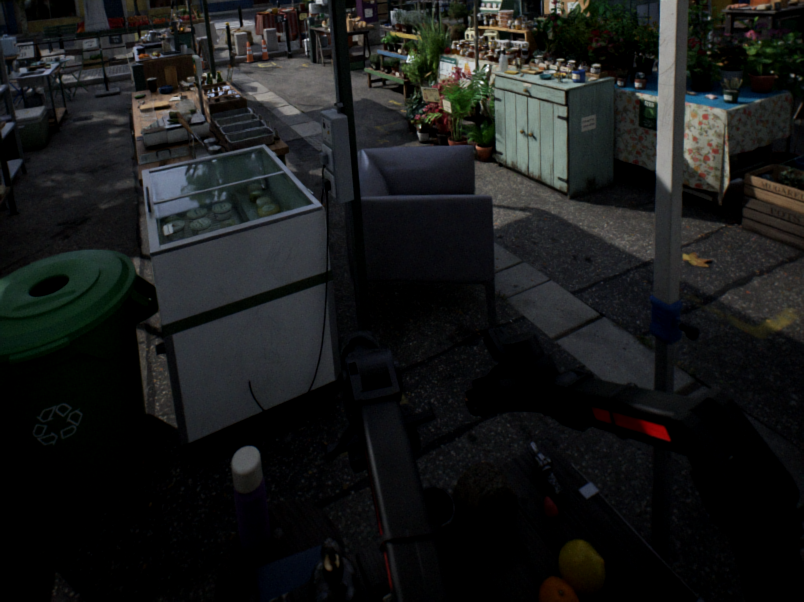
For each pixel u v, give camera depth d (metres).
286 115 6.512
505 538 0.855
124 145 5.824
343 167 1.814
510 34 7.235
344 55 1.796
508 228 3.311
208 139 2.886
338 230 3.483
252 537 1.129
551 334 2.354
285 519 1.228
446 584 0.458
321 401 2.070
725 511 0.545
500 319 2.478
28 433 1.623
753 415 1.875
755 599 0.539
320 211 1.891
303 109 6.728
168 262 1.684
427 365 2.233
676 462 1.729
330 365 1.994
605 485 1.674
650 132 3.515
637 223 3.231
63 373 1.627
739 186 3.444
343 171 1.816
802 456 1.715
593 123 3.627
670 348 0.984
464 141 4.557
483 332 2.400
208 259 1.739
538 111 3.763
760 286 2.557
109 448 1.762
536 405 0.827
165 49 6.791
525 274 2.816
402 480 0.527
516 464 0.975
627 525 0.862
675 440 0.605
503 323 2.448
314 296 1.926
